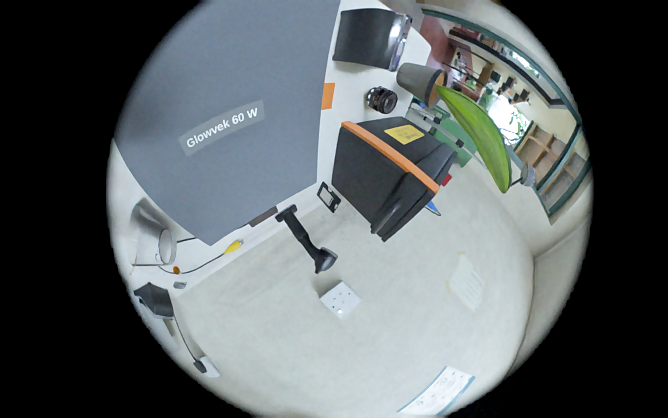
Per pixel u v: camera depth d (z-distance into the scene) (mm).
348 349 236
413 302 354
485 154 217
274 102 143
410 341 256
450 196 718
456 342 220
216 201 162
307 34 90
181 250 133
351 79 210
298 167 268
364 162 286
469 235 567
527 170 265
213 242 193
